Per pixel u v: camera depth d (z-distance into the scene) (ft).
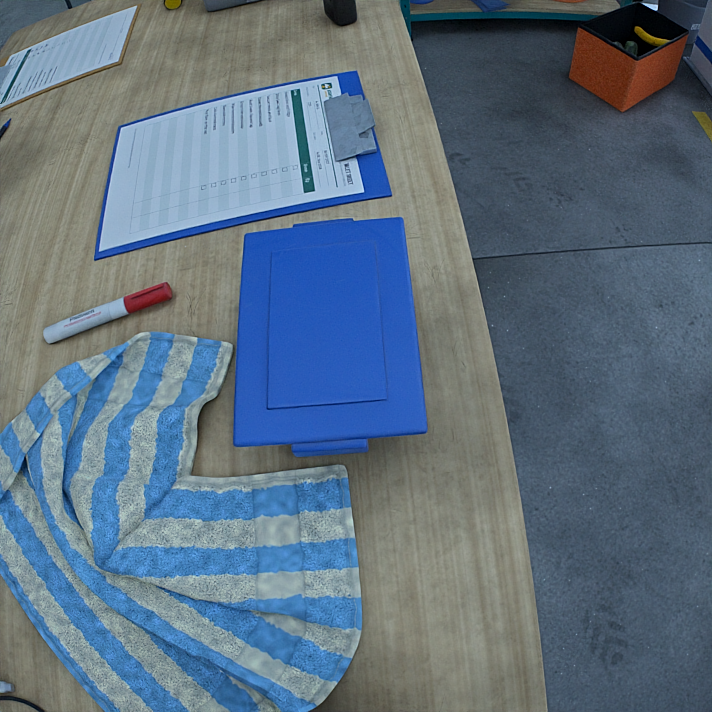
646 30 5.699
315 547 1.320
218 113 2.060
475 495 1.357
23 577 1.316
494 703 1.123
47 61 2.538
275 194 1.823
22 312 1.736
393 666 1.188
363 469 1.411
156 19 2.578
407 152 1.880
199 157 1.949
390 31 2.260
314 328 1.304
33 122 2.270
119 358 1.589
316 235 1.430
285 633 1.230
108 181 1.960
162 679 1.186
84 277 1.770
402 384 1.231
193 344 1.594
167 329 1.643
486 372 1.498
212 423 1.498
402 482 1.388
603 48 5.151
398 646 1.210
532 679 1.140
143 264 1.764
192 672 1.194
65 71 2.434
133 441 1.443
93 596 1.289
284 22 2.379
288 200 1.805
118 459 1.446
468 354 1.525
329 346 1.280
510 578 1.257
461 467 1.391
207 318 1.646
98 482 1.373
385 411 1.207
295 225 1.463
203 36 2.403
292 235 1.437
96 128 2.151
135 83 2.277
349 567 1.292
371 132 1.896
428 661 1.187
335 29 2.303
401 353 1.264
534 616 1.210
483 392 1.474
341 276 1.361
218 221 1.799
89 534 1.301
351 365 1.255
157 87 2.232
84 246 1.834
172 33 2.465
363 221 1.437
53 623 1.255
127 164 1.985
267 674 1.173
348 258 1.383
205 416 1.509
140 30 2.540
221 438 1.477
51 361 1.634
